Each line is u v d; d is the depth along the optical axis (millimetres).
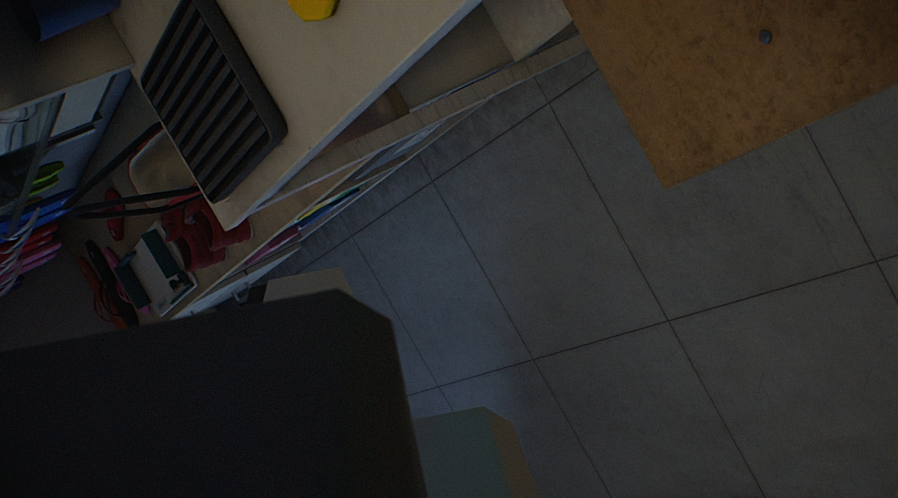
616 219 1785
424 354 2558
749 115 466
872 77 412
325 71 852
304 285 91
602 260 1867
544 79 1751
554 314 2060
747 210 1554
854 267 1457
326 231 2637
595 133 1721
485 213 2071
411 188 2234
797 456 1730
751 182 1523
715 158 493
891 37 398
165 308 2448
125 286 2479
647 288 1811
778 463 1774
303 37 852
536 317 2112
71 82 1101
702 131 491
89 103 1902
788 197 1485
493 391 2390
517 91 1818
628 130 1661
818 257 1497
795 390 1660
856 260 1449
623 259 1822
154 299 2480
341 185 1966
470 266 2207
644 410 1989
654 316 1833
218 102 982
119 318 2794
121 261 2437
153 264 2356
